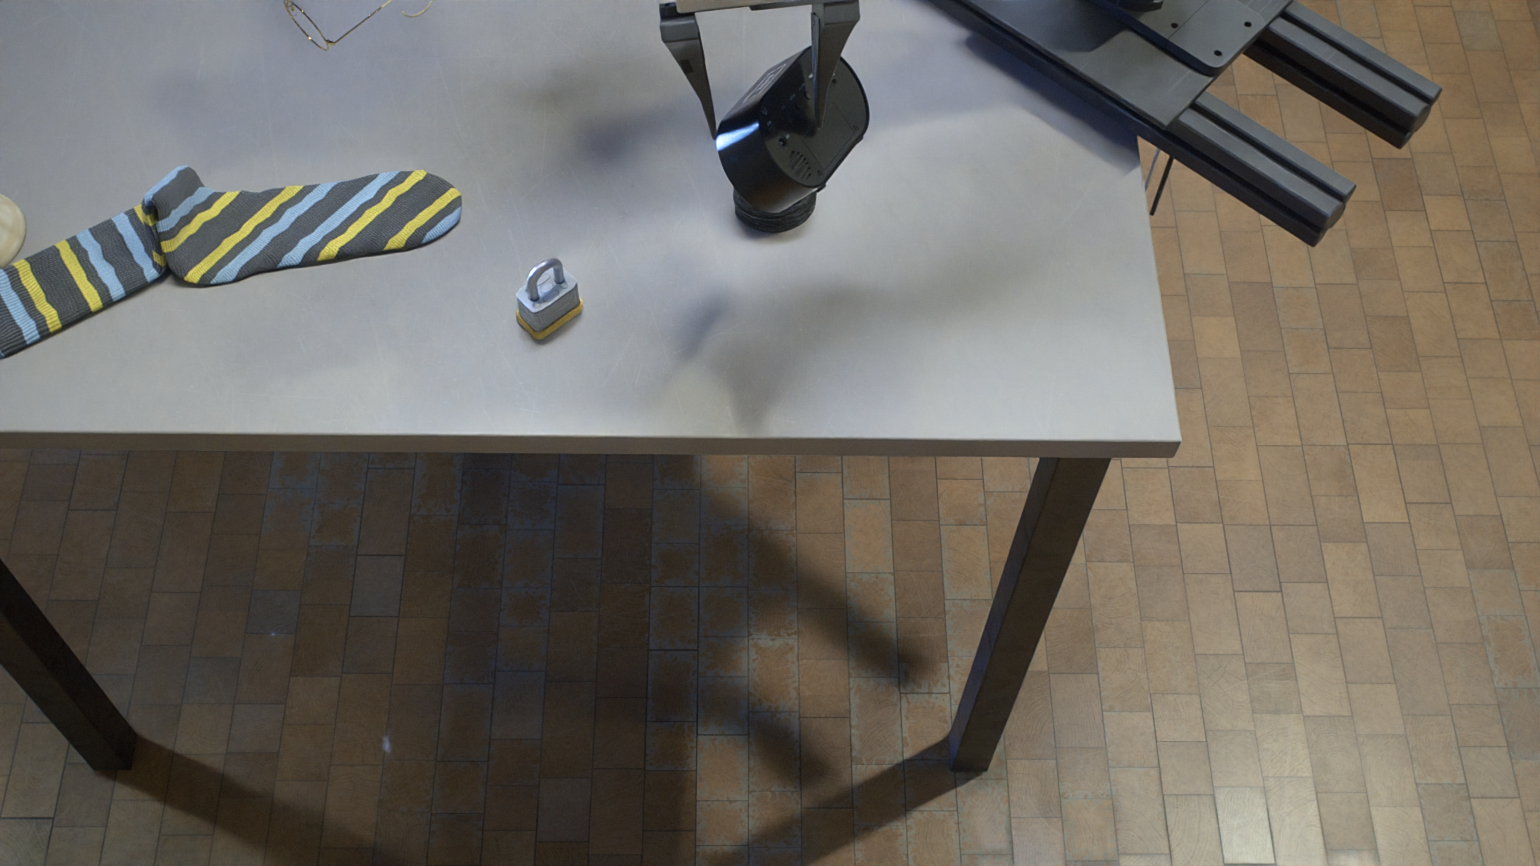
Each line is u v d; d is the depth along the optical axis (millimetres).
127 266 1242
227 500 2001
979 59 1382
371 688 1892
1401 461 2084
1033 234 1296
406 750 1858
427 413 1200
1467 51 2424
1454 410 2124
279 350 1221
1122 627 1961
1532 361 2164
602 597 1956
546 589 1959
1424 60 2412
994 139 1341
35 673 1611
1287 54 1361
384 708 1881
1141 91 1310
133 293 1241
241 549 1970
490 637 1927
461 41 1372
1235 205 2271
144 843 1797
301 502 2003
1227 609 1977
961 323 1254
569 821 1825
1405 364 2155
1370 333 2177
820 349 1238
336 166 1305
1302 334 2172
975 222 1300
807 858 1815
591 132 1330
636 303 1252
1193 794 1865
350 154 1311
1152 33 1331
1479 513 2052
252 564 1961
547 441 1200
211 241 1255
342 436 1191
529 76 1356
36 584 1939
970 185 1318
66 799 1818
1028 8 1348
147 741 1852
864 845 1824
